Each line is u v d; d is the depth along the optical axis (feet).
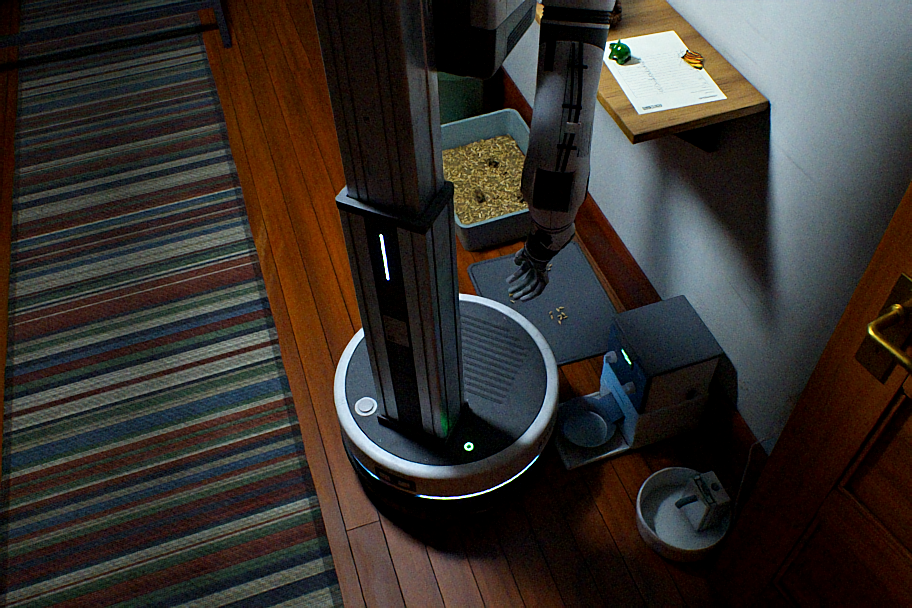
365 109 3.696
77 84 10.348
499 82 9.343
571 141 3.568
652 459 6.509
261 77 10.302
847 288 4.513
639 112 4.687
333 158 9.178
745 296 5.572
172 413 6.979
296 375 7.207
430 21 3.502
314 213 8.589
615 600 5.785
